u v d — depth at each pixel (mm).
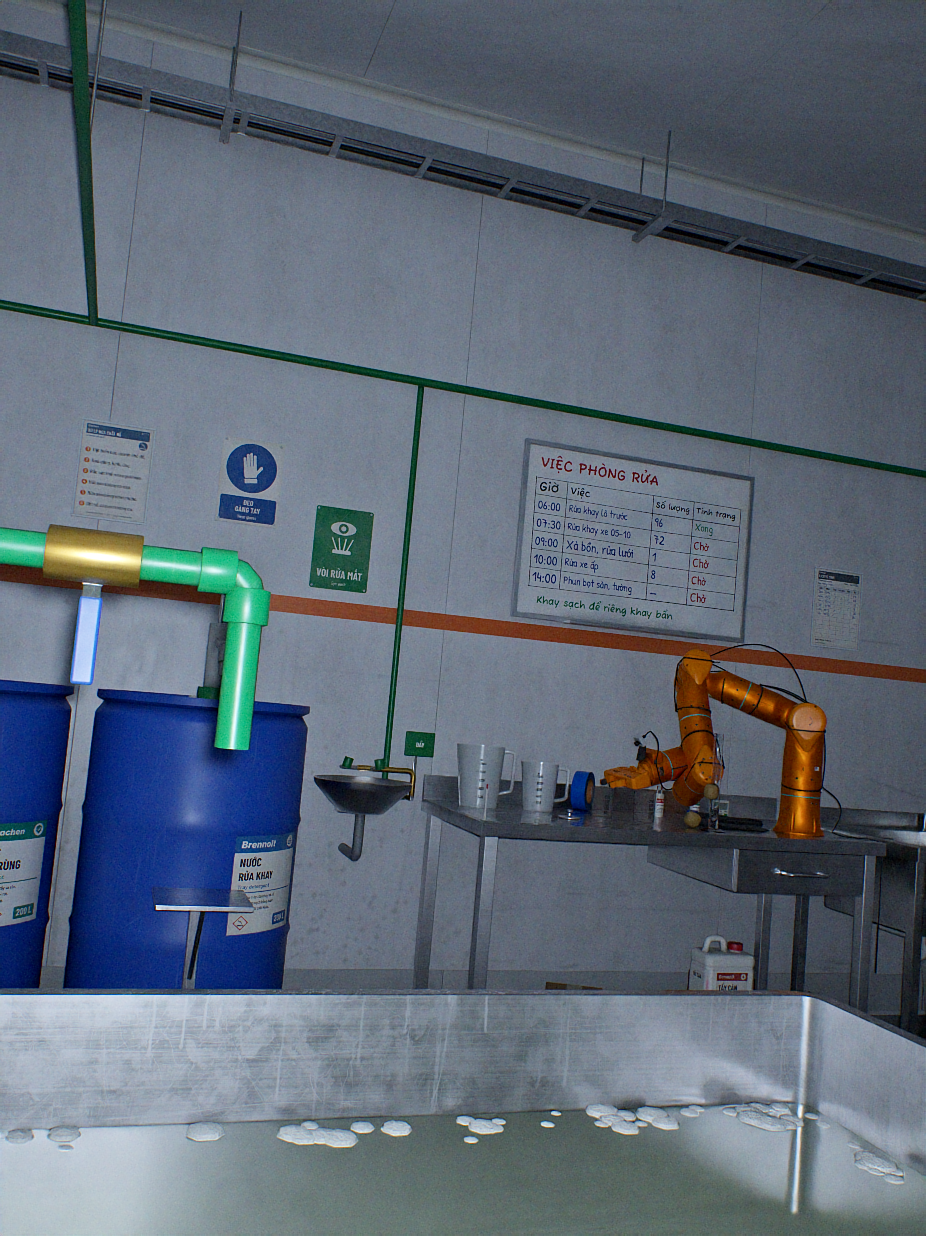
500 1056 1334
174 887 2714
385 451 3664
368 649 3612
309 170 3630
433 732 3668
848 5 3092
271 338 3561
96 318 3292
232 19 3404
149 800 2733
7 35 3162
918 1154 1263
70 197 3384
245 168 3562
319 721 3548
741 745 4043
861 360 4302
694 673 3571
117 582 839
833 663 4188
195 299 3489
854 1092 1377
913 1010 3385
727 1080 1431
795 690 4129
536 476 3818
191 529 3449
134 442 3403
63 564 817
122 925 2716
